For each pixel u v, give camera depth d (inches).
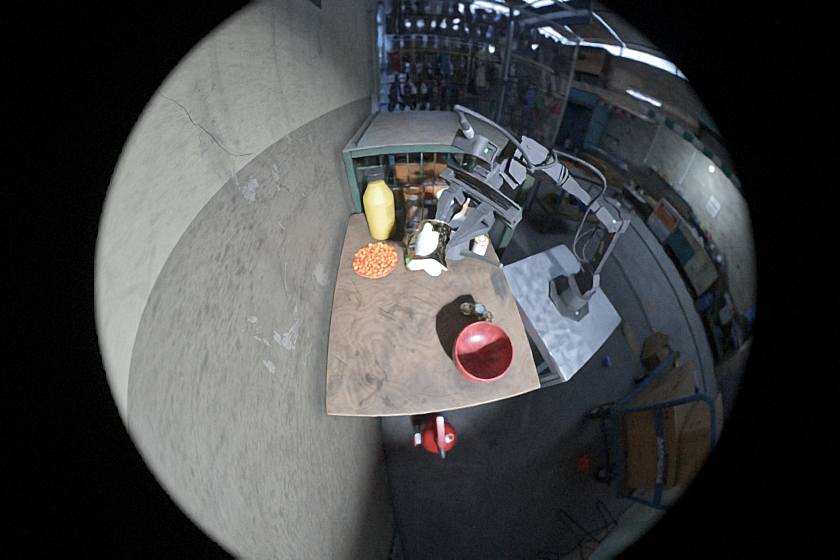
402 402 13.80
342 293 19.18
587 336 22.45
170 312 2.95
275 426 7.64
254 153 7.20
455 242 11.90
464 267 21.45
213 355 4.92
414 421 36.91
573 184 10.80
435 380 14.89
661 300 55.38
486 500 25.19
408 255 21.04
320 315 17.70
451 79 63.47
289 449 7.92
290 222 12.71
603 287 58.58
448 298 19.22
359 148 20.78
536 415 36.59
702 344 35.33
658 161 70.83
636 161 97.82
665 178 68.29
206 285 5.05
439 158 43.29
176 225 3.14
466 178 11.50
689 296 57.46
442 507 24.69
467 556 14.56
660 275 65.83
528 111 75.65
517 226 74.39
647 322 49.02
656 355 34.27
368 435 25.47
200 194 4.14
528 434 34.08
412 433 35.32
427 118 33.78
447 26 37.18
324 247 19.78
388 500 24.04
